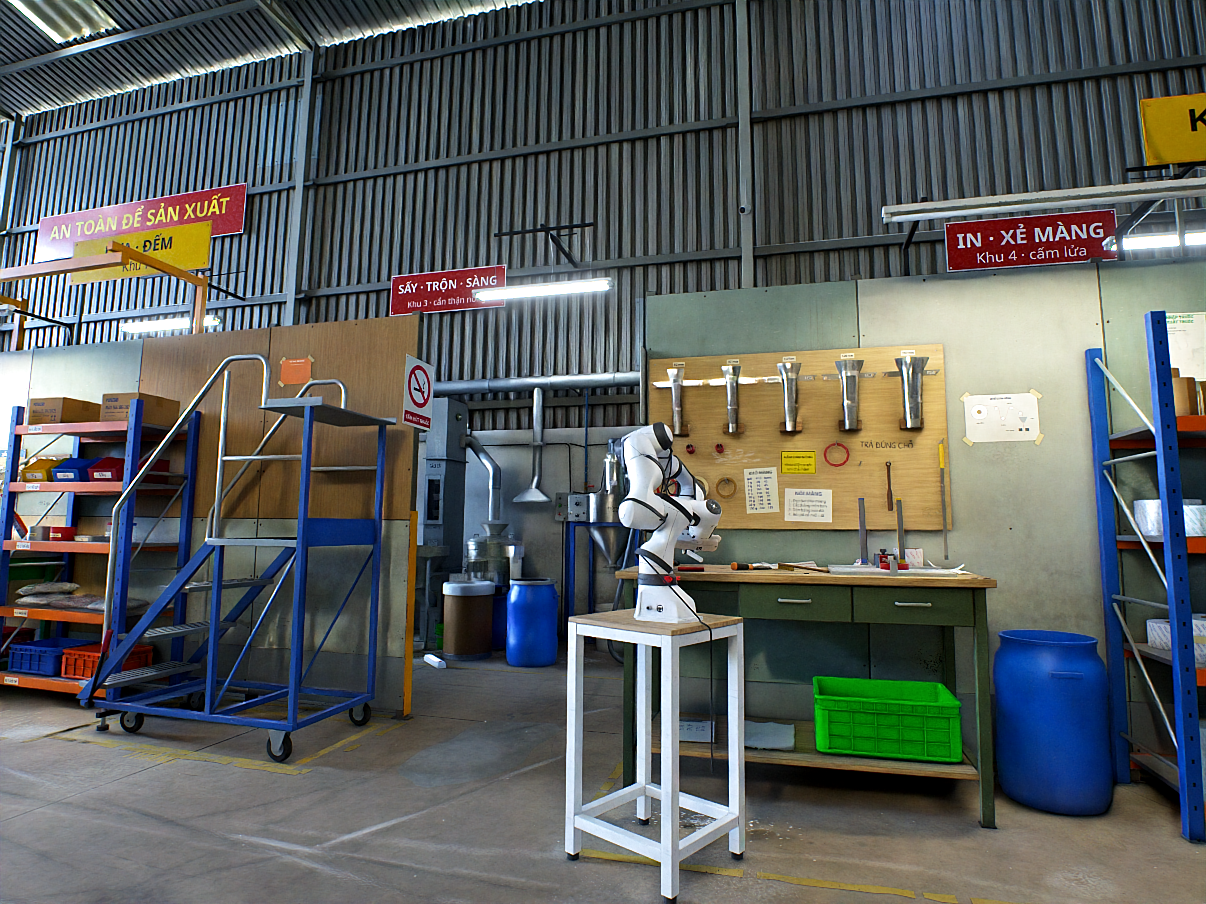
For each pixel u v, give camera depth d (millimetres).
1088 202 2585
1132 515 2820
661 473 2280
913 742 2486
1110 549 2788
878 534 3076
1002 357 3025
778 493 3195
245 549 3963
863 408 3139
